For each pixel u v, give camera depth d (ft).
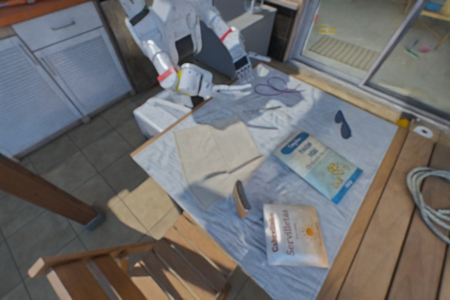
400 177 2.328
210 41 6.719
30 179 2.681
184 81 2.353
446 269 1.792
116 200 4.640
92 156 5.348
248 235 1.947
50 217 4.408
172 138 2.646
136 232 4.233
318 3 6.429
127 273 2.559
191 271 2.537
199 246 2.706
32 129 4.991
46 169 5.111
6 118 4.475
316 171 2.194
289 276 1.752
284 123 2.810
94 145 5.561
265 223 1.955
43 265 1.436
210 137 2.653
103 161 5.258
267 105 3.024
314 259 1.730
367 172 2.359
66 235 4.193
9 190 2.555
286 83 3.338
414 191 2.159
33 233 4.213
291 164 2.314
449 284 1.727
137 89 6.539
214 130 2.720
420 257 1.847
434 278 1.752
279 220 1.902
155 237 4.177
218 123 2.795
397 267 1.803
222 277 2.501
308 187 2.245
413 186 2.189
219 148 2.545
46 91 4.776
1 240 4.132
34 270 1.428
